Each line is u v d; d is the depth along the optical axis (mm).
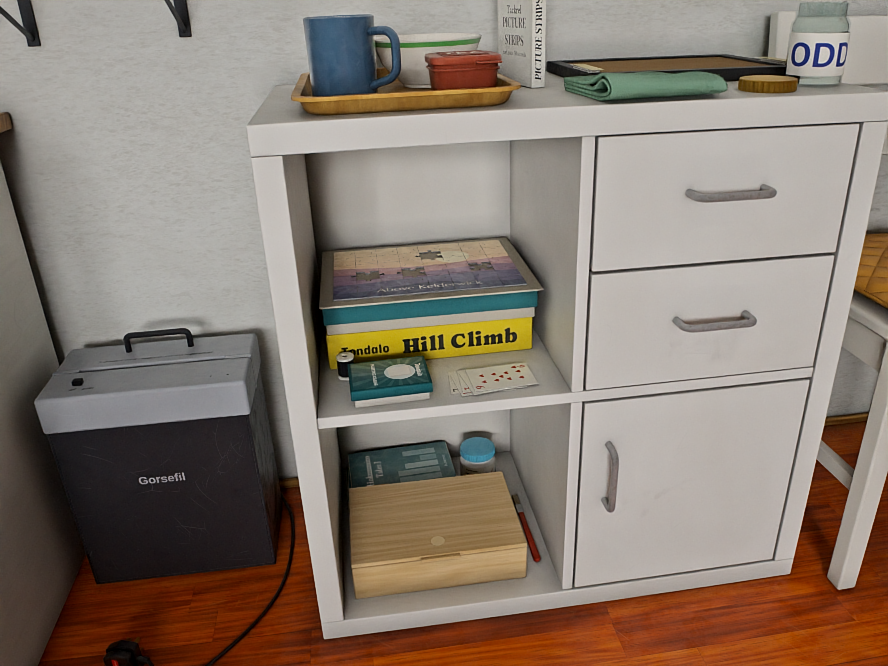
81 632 1104
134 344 1203
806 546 1221
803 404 1023
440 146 1180
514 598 1099
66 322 1231
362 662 1041
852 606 1097
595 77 829
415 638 1078
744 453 1045
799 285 939
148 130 1121
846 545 1092
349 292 1014
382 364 996
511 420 1402
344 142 781
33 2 1025
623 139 824
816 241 915
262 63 1104
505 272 1064
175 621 1120
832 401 1540
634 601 1127
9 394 1047
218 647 1073
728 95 844
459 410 948
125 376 1100
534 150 1037
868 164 878
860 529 1072
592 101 829
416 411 940
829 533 1247
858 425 1547
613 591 1122
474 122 791
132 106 1103
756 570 1149
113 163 1134
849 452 1460
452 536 1128
